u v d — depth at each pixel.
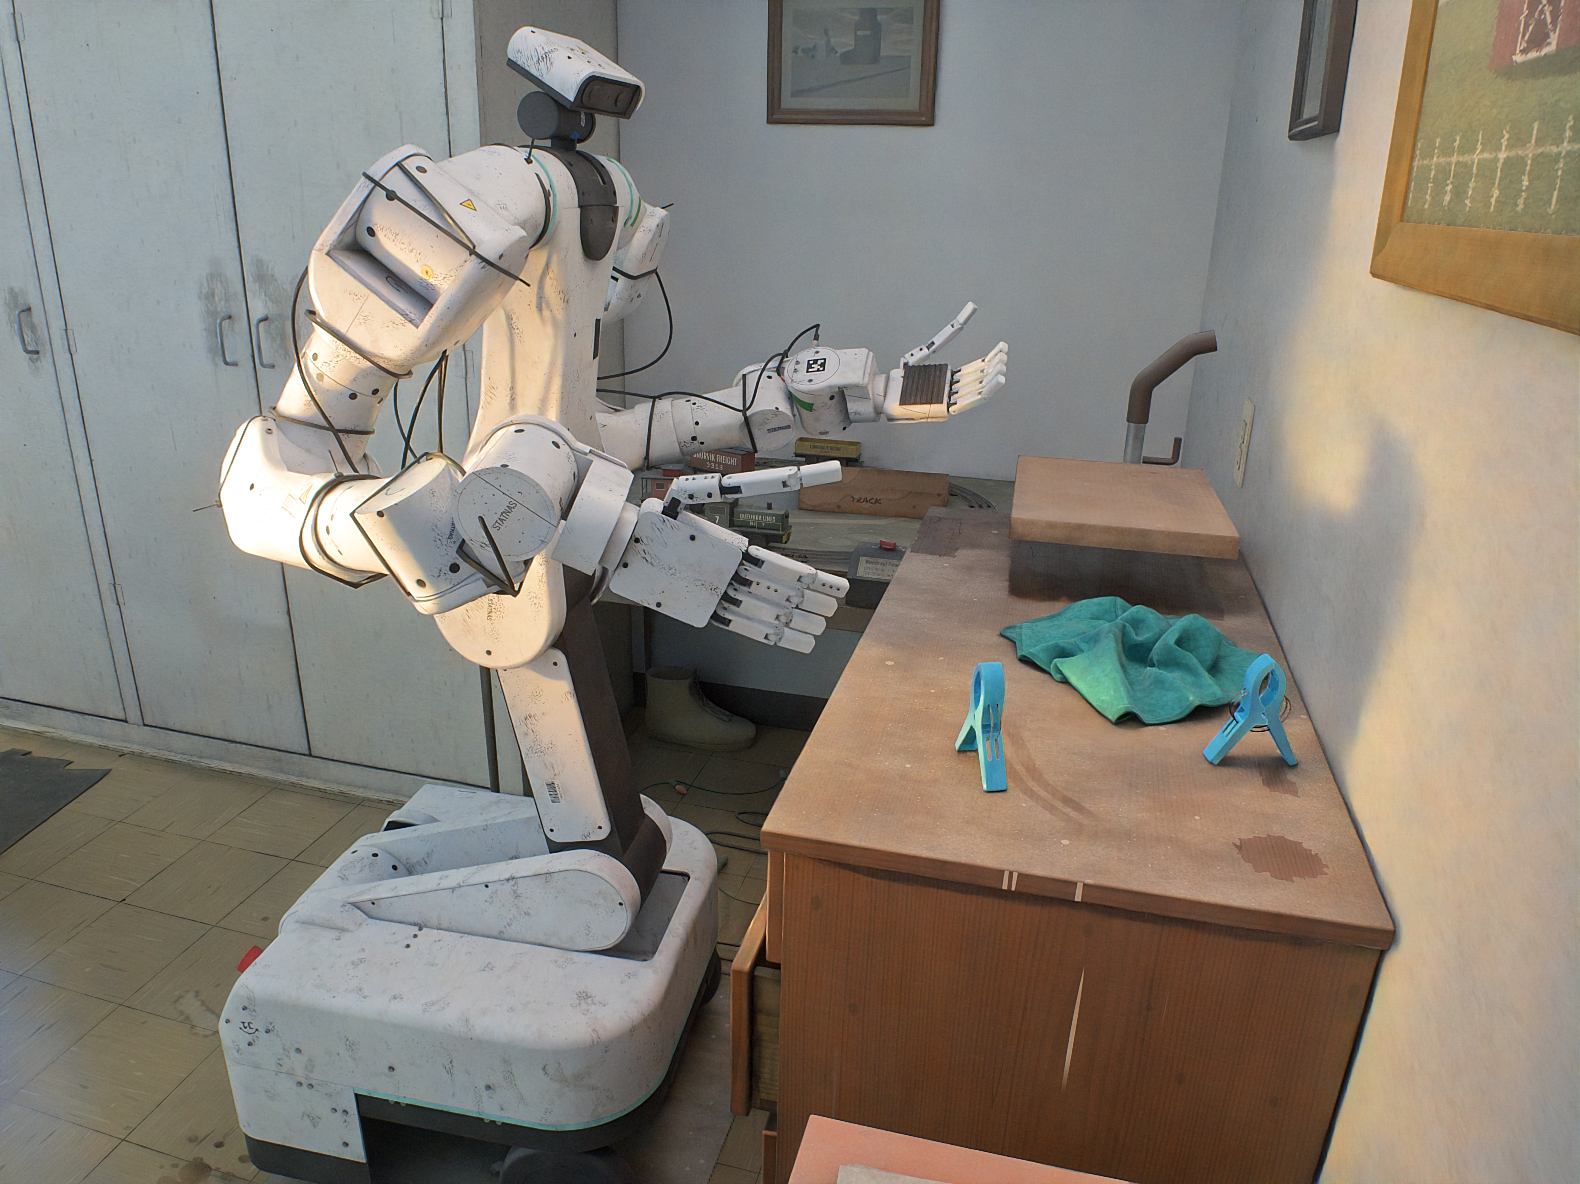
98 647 2.515
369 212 0.935
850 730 0.937
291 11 1.872
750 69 2.297
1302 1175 0.789
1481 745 0.605
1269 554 1.277
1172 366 1.645
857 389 1.390
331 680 2.358
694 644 2.805
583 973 1.358
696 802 2.463
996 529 1.508
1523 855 0.535
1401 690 0.754
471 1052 1.280
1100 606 1.156
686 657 2.824
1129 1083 0.800
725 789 2.520
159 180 2.054
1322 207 1.176
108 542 2.396
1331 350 1.072
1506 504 0.607
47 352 2.264
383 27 1.840
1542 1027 0.491
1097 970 0.774
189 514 2.308
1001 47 2.159
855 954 0.824
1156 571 1.357
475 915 1.414
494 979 1.341
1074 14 2.105
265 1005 1.320
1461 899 0.605
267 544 0.917
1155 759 0.900
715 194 2.406
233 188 2.026
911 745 0.914
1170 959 0.756
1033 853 0.767
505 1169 1.362
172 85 1.979
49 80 2.043
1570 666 0.510
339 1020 1.304
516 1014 1.285
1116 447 2.368
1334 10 1.093
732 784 2.542
